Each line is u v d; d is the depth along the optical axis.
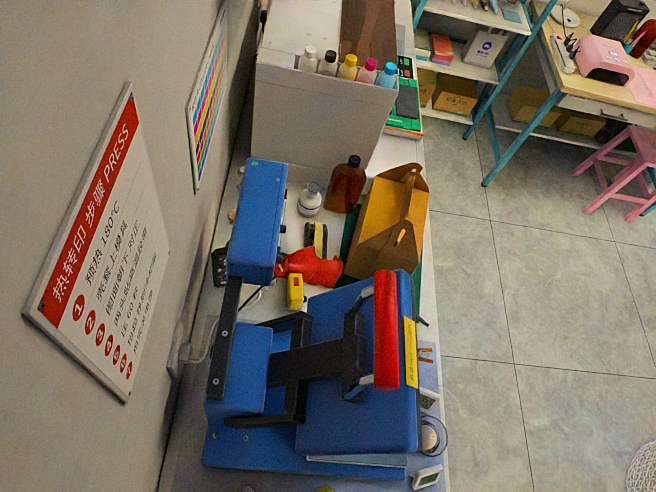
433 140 2.611
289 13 1.029
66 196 0.303
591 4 2.192
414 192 1.107
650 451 1.869
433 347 1.094
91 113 0.322
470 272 2.169
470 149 2.636
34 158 0.255
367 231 1.030
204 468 0.862
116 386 0.467
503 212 2.423
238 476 0.867
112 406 0.482
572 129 2.537
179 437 0.882
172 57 0.513
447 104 2.493
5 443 0.267
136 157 0.422
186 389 0.932
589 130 2.542
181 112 0.600
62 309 0.309
